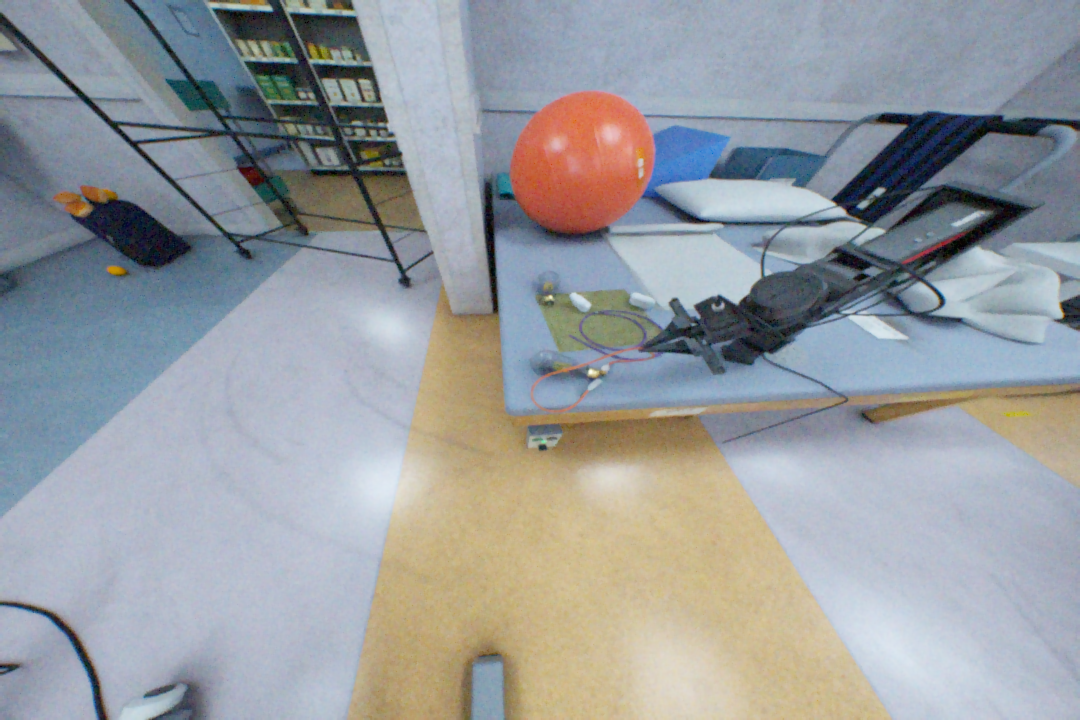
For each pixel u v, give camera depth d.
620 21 1.282
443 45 0.608
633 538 0.732
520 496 0.799
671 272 0.838
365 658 0.567
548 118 0.701
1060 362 0.597
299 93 2.716
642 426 0.976
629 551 0.711
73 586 0.634
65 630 0.580
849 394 0.550
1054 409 1.082
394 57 0.619
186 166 1.650
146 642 0.574
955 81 1.574
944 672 0.575
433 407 1.010
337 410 0.989
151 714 0.473
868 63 1.477
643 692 0.545
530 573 0.673
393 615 0.614
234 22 2.431
